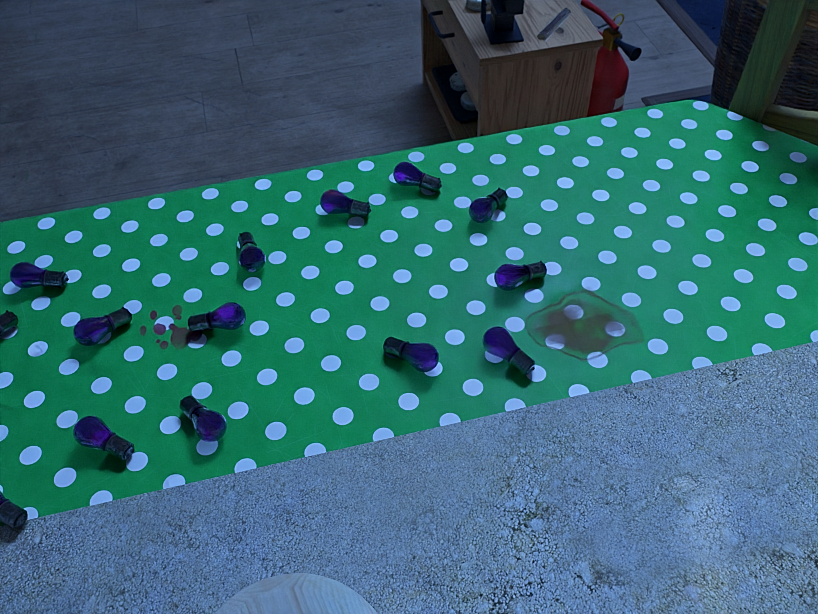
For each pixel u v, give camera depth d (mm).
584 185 850
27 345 733
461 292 759
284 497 626
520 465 638
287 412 678
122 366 714
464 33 1699
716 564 582
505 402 678
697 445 645
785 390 676
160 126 2172
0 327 730
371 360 710
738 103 927
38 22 2538
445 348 716
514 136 906
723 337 715
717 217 813
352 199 821
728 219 811
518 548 594
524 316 737
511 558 589
